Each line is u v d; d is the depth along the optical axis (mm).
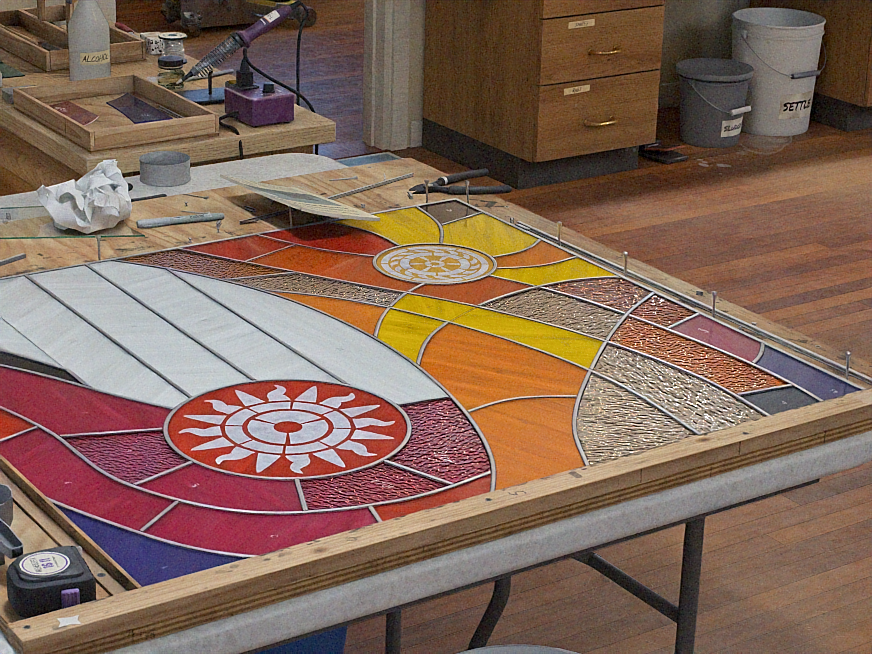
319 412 2385
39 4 4158
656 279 2880
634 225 5571
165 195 3221
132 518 2108
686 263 5277
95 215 2981
